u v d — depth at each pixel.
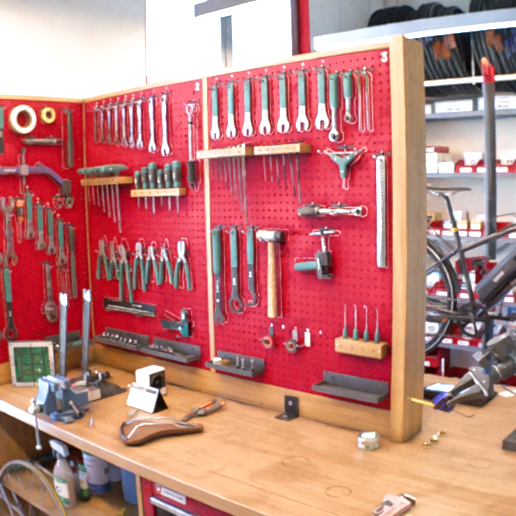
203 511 1.665
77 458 2.754
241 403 2.312
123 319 2.731
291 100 2.045
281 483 1.654
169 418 2.027
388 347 1.912
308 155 2.023
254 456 1.836
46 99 2.605
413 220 1.835
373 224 1.901
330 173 1.978
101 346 2.855
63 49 2.826
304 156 2.034
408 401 1.892
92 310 2.874
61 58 2.823
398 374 1.871
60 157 2.691
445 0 4.760
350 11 4.704
